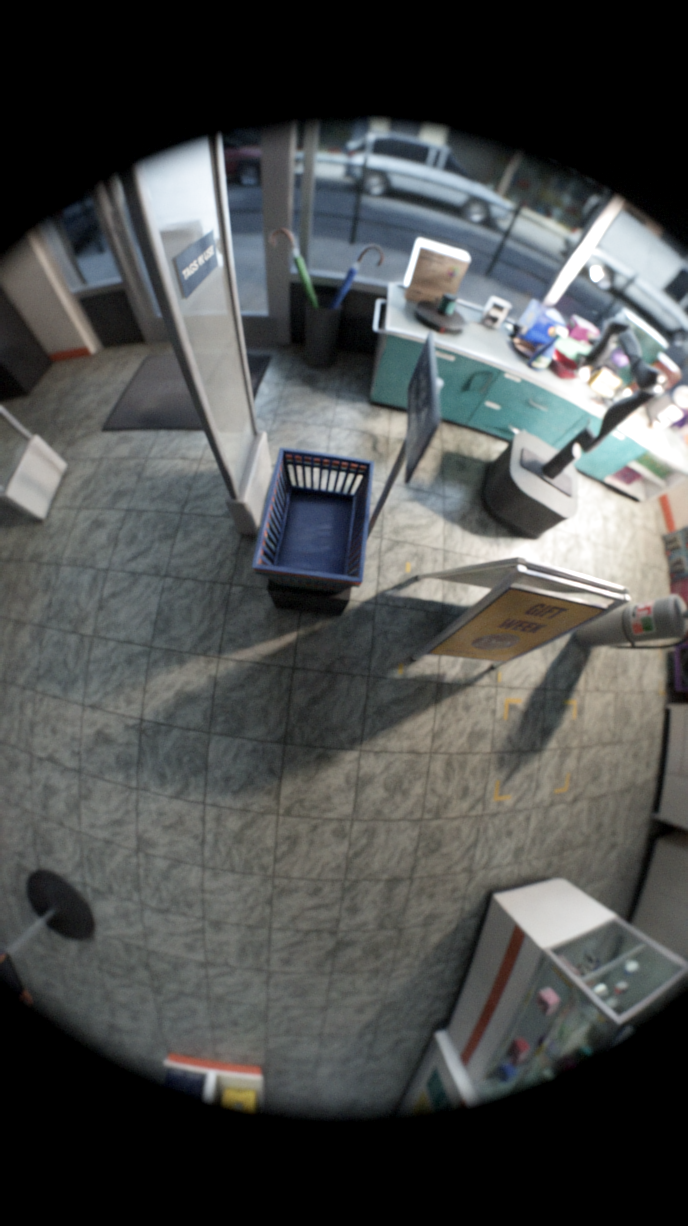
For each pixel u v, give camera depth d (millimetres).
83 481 1275
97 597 1199
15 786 956
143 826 1055
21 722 1027
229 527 1344
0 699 1020
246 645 1267
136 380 1418
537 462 1305
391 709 1304
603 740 1433
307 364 1594
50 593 1160
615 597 695
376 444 1534
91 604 1189
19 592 1128
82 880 931
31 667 1085
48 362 1330
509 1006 678
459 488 1557
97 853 982
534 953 735
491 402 1353
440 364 1189
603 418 862
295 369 1573
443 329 1054
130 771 1094
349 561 955
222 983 922
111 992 773
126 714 1137
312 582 908
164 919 967
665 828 1407
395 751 1274
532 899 1040
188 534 1311
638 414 1283
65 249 736
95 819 1017
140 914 950
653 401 1263
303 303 1324
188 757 1149
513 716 1376
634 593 1659
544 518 1361
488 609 835
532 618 863
